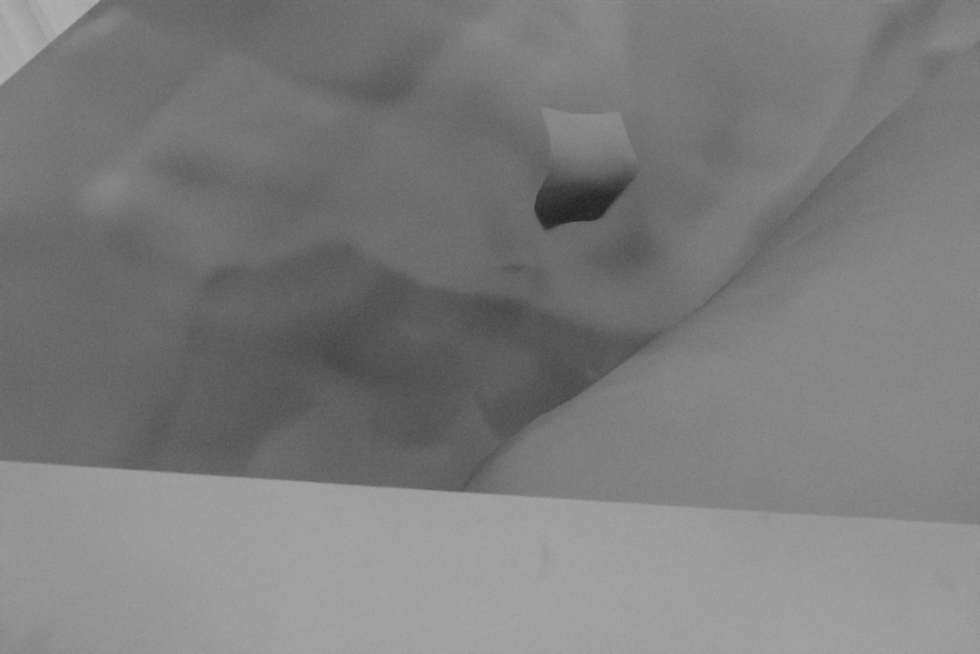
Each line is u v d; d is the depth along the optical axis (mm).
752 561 87
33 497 88
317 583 82
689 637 79
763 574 86
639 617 81
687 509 93
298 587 81
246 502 90
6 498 88
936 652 79
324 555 84
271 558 84
